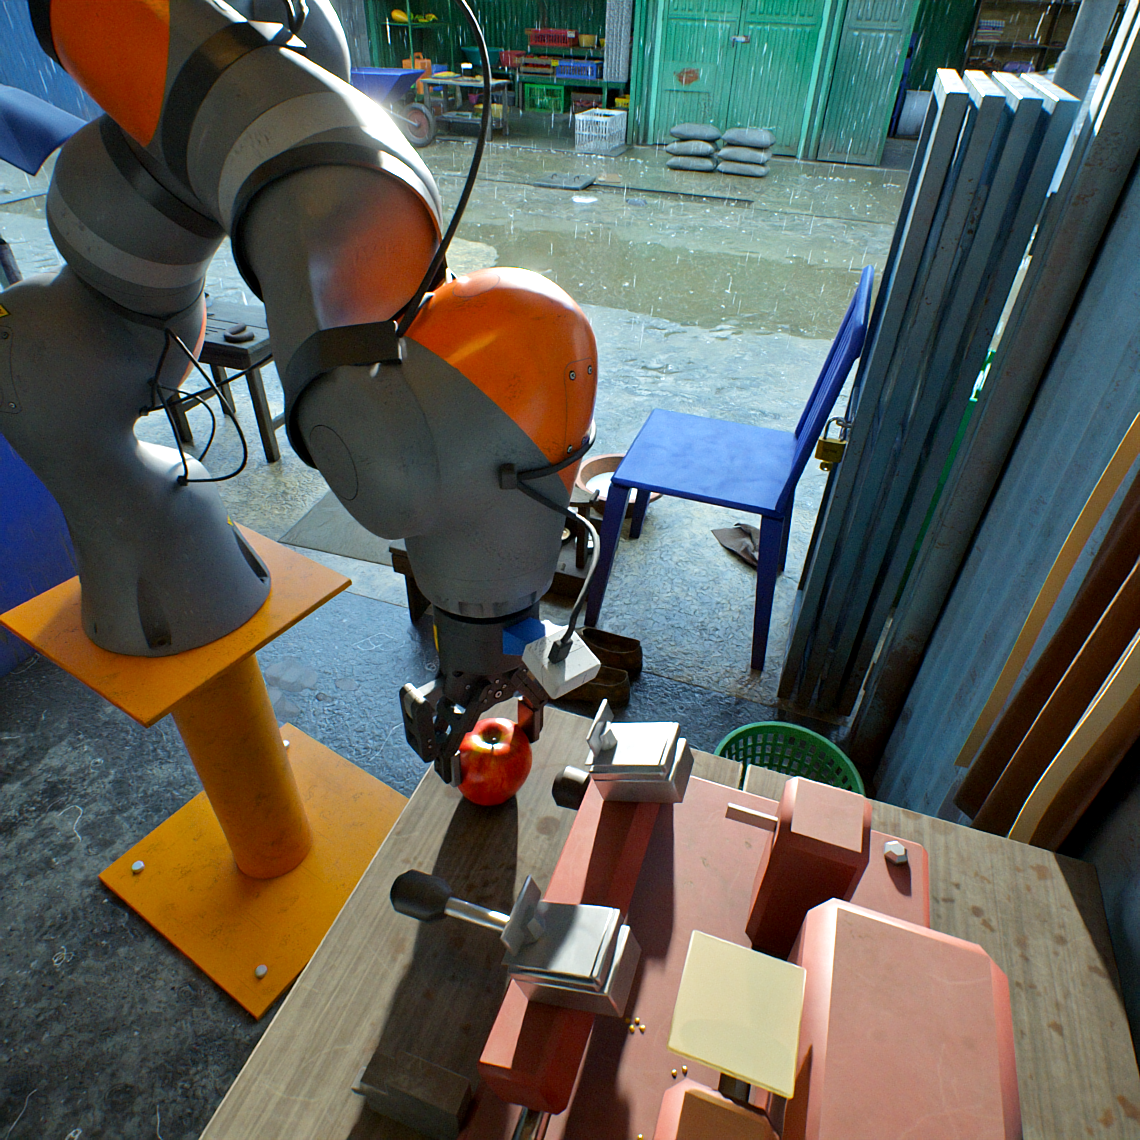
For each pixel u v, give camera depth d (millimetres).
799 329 3833
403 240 476
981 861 596
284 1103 455
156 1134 1094
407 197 467
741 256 4836
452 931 540
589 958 364
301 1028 487
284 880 1392
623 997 372
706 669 1872
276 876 1394
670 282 4380
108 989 1247
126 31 463
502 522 433
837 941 366
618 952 377
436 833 601
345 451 393
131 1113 1113
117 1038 1190
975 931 551
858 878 425
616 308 3991
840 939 366
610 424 2917
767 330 3800
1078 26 1576
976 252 1129
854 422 1349
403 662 1859
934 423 1457
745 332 3769
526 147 7652
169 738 1655
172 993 1245
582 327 421
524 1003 395
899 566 1477
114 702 913
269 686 1783
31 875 1398
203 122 466
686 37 7350
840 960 359
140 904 1348
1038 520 994
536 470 414
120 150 615
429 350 394
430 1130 436
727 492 1698
